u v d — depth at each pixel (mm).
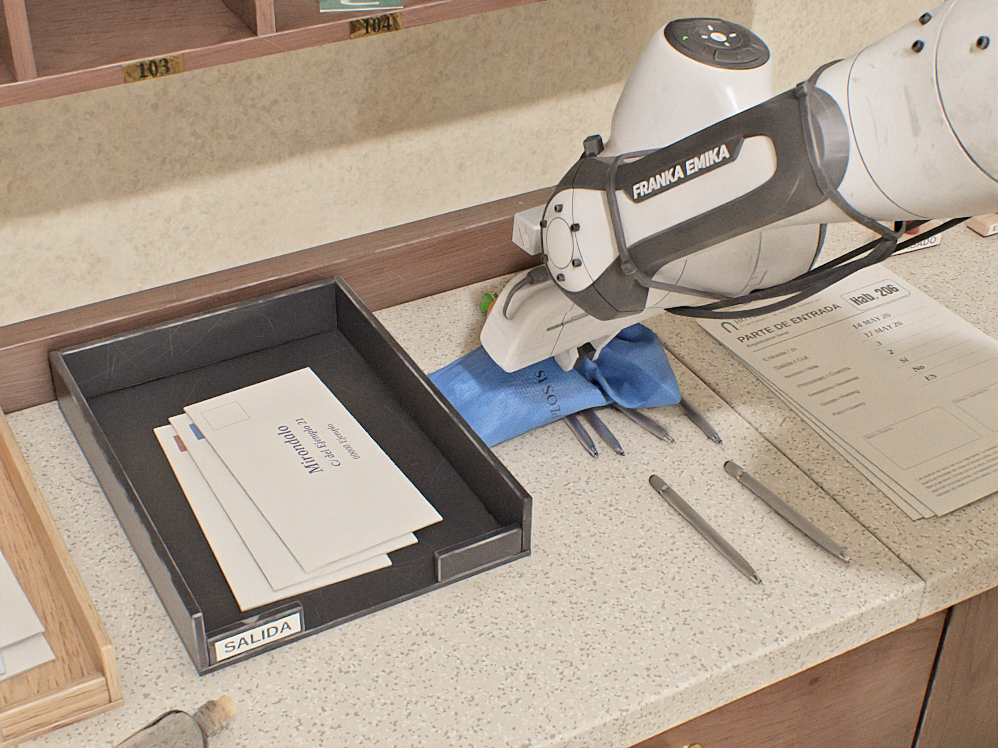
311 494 1115
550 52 1327
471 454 1111
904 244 924
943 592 1087
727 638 1020
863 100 739
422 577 1054
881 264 1417
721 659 1004
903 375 1267
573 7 1314
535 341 1084
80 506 1118
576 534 1102
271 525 1087
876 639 1104
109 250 1216
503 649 1008
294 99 1226
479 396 1169
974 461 1175
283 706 964
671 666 998
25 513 1101
